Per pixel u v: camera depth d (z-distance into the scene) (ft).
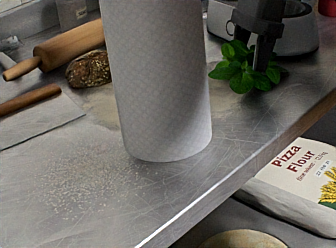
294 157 5.294
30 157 2.203
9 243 1.717
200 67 1.925
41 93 2.625
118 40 1.796
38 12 3.746
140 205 1.840
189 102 1.945
